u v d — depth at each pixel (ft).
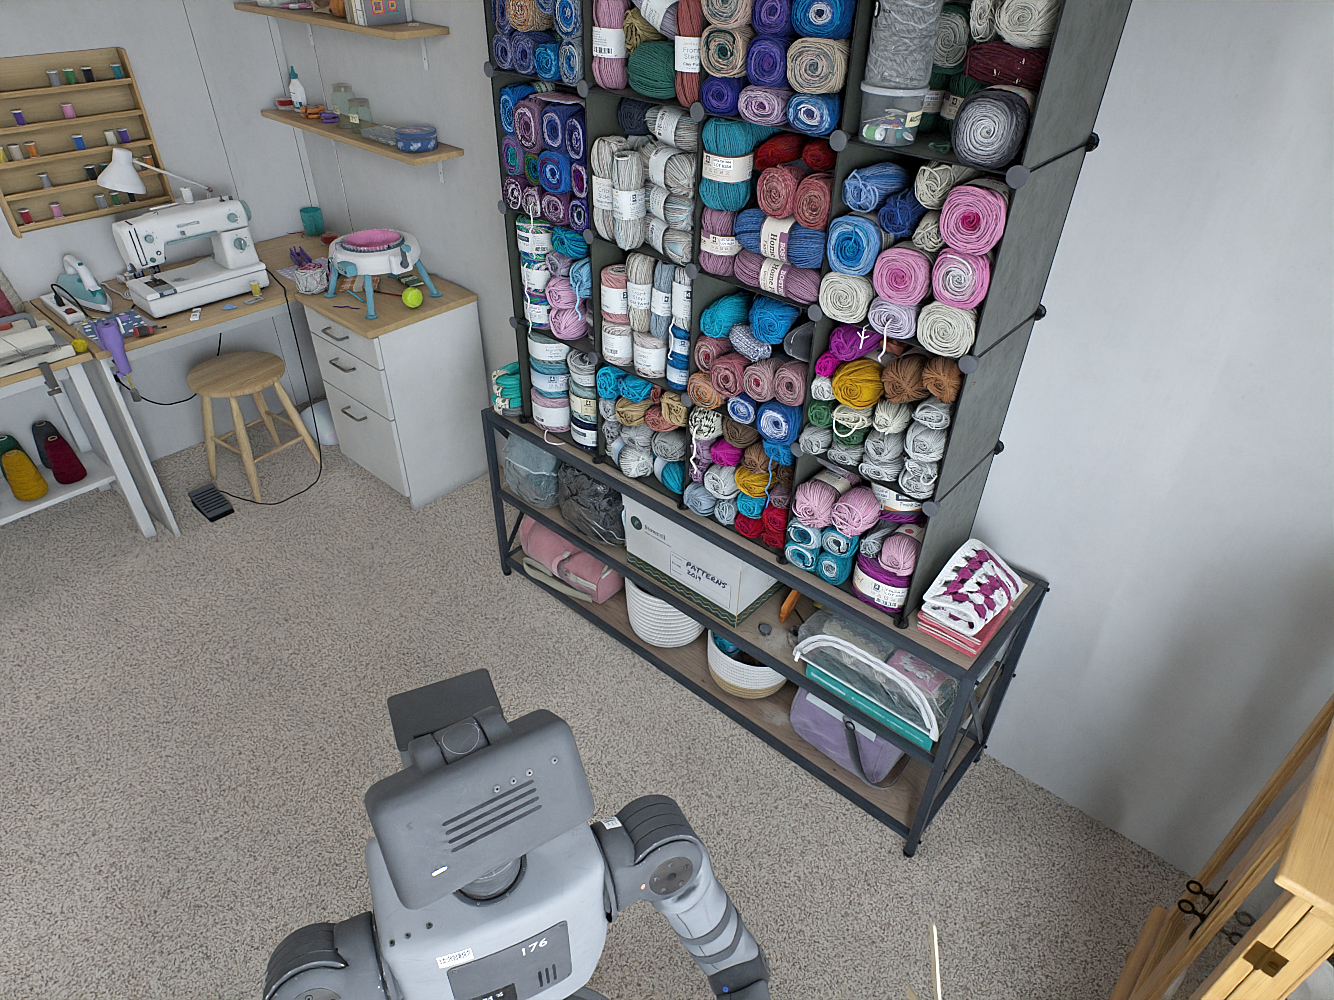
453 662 8.195
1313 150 4.141
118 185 8.752
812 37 4.330
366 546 9.626
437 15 8.002
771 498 6.124
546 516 8.211
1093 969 5.954
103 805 6.862
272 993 2.537
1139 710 6.192
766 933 6.121
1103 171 4.799
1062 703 6.631
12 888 6.285
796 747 7.145
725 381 5.825
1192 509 5.296
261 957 5.909
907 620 5.717
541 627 8.601
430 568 9.331
